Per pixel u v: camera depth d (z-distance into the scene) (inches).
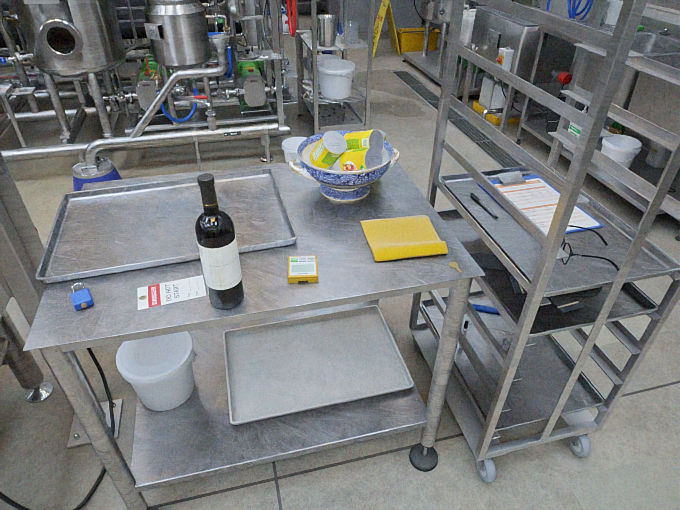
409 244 46.52
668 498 61.33
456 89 178.69
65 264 44.78
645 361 79.72
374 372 64.98
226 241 36.42
